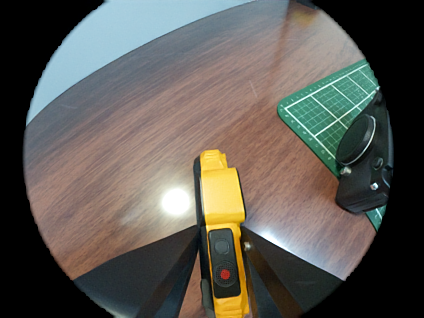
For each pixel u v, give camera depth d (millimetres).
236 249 81
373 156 113
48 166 184
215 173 96
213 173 96
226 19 331
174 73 247
